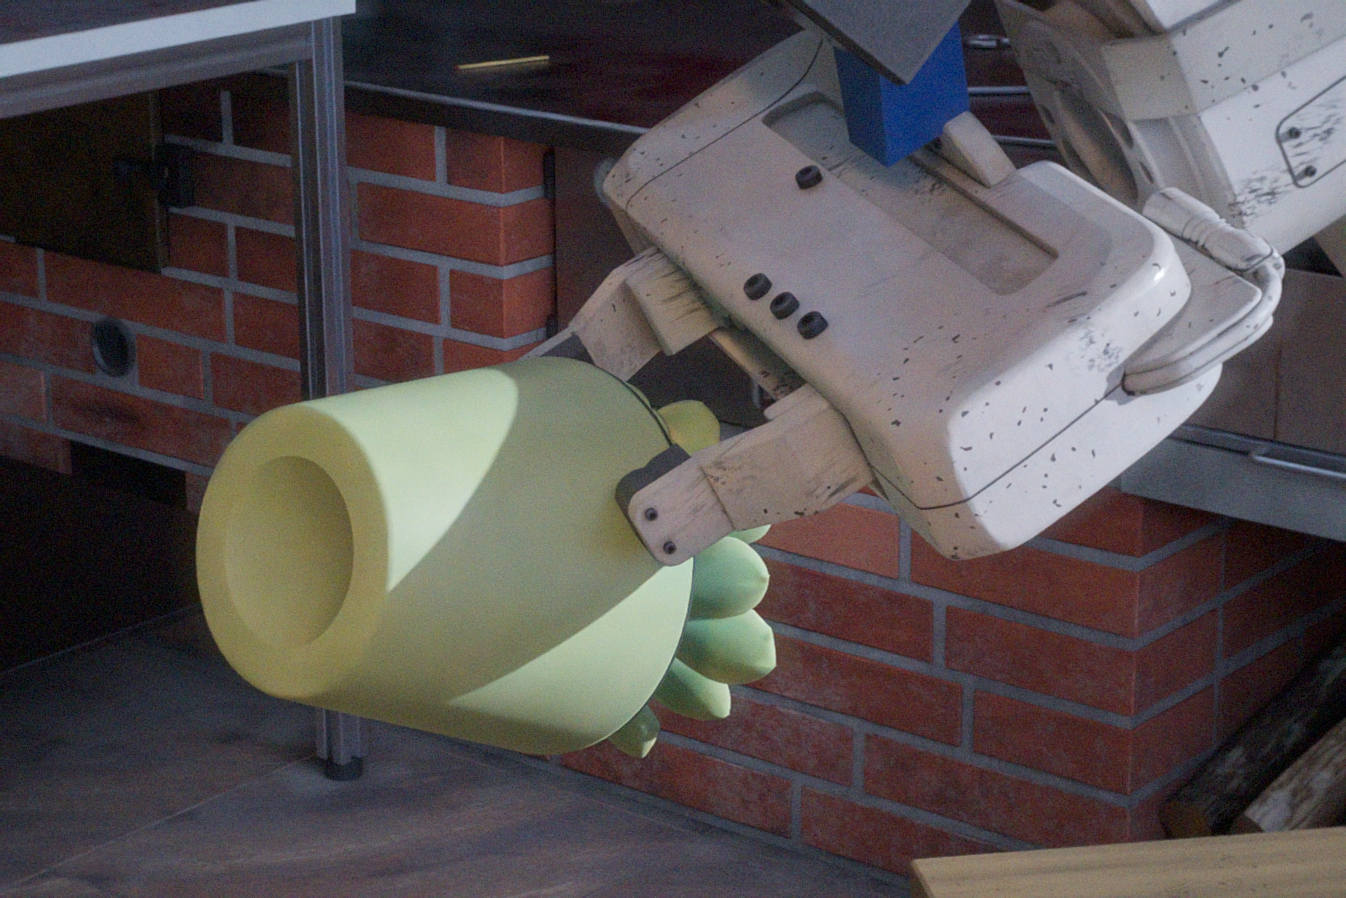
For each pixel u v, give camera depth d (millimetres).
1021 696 2885
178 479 3593
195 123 3401
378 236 3266
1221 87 676
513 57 3334
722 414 3108
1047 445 625
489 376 691
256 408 3452
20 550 3275
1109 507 2771
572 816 3192
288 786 3269
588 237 3165
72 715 3457
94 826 3175
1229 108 679
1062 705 2858
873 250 685
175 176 3414
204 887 3038
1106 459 632
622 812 3206
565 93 3143
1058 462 627
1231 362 2656
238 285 3428
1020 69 3252
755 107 774
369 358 3322
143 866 3085
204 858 3102
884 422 625
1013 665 2879
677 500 663
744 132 766
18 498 3440
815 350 661
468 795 3244
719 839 3137
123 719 3445
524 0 3684
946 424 616
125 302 3551
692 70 3257
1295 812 2807
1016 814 2917
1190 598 2850
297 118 3083
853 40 654
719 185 747
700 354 3108
